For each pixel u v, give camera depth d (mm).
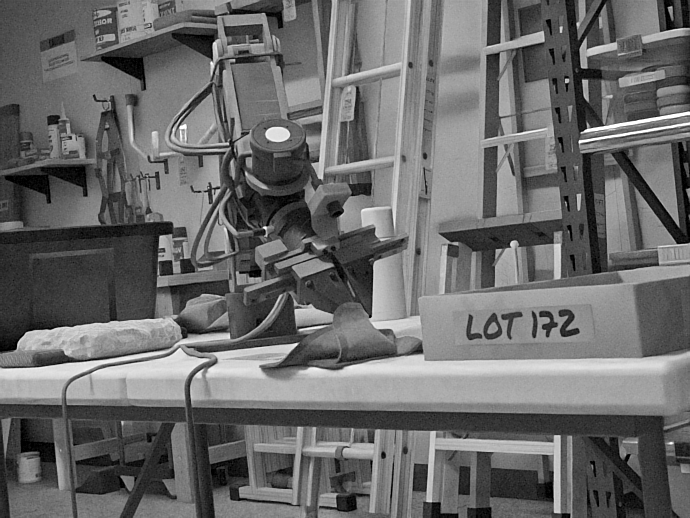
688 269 1380
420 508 4254
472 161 4294
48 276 1997
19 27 6261
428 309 1219
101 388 1563
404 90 3969
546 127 4069
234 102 1551
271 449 4588
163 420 1558
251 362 1446
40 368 1733
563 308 1101
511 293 1143
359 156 4566
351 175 4564
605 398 1043
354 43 4363
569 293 1095
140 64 5555
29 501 5195
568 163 3263
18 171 5865
